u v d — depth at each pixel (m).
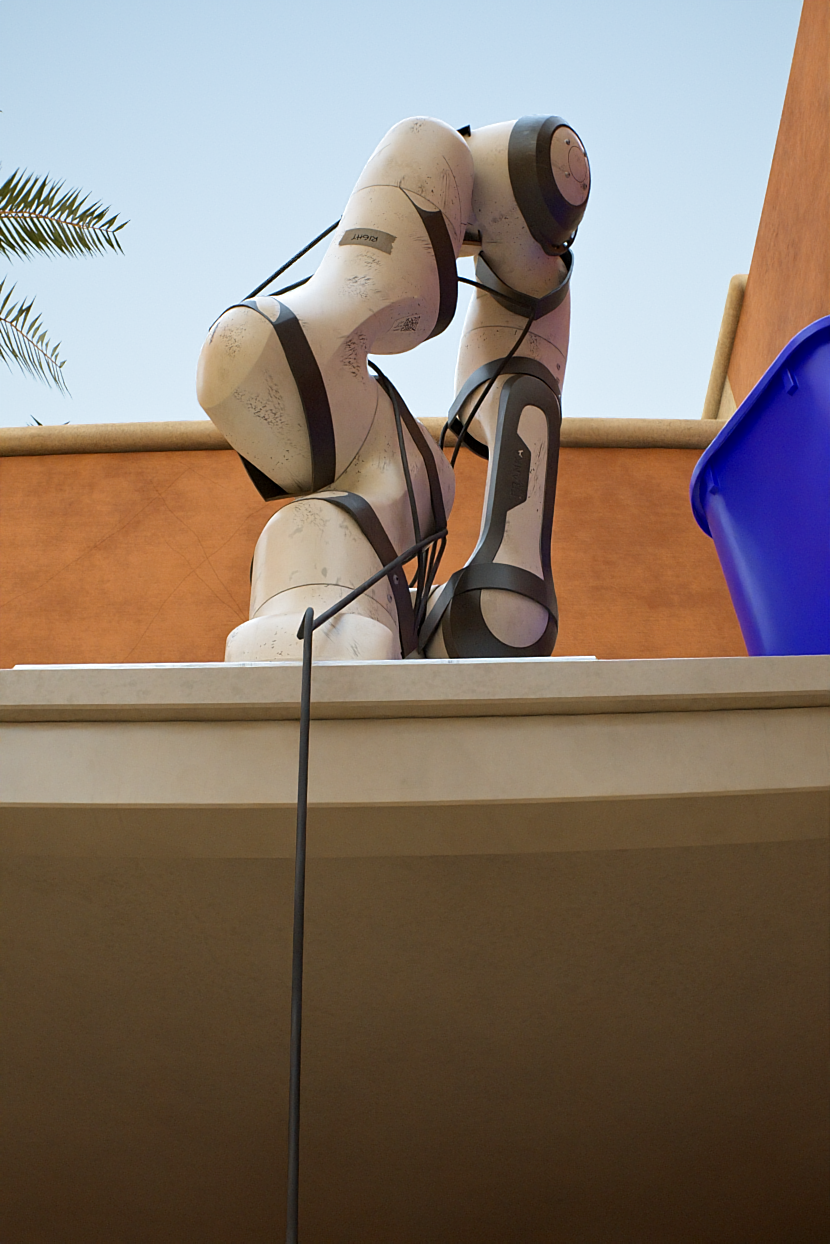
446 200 0.984
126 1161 1.125
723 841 0.601
